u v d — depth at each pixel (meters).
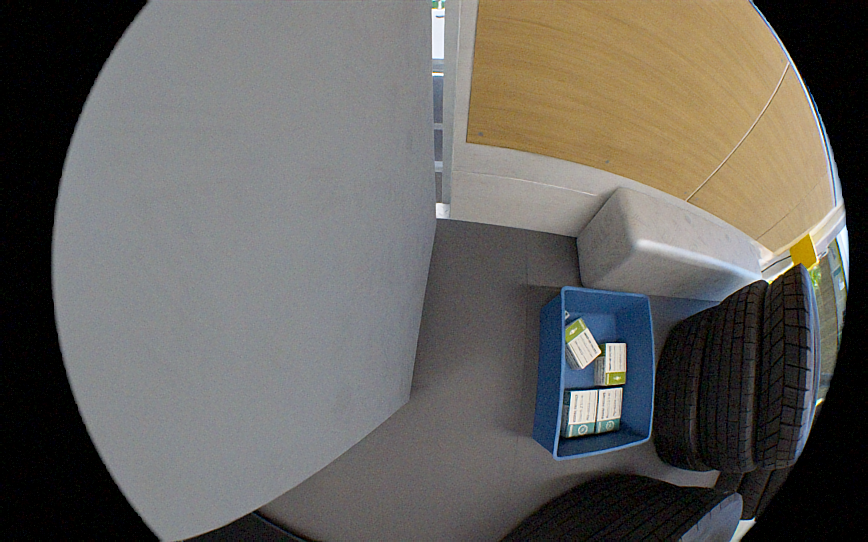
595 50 0.255
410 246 0.403
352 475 0.470
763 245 0.472
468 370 0.614
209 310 0.053
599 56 0.263
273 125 0.070
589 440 0.461
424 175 0.443
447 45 0.370
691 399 0.378
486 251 0.761
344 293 0.168
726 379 0.275
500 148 0.518
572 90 0.344
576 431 0.494
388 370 0.327
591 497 0.363
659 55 0.205
